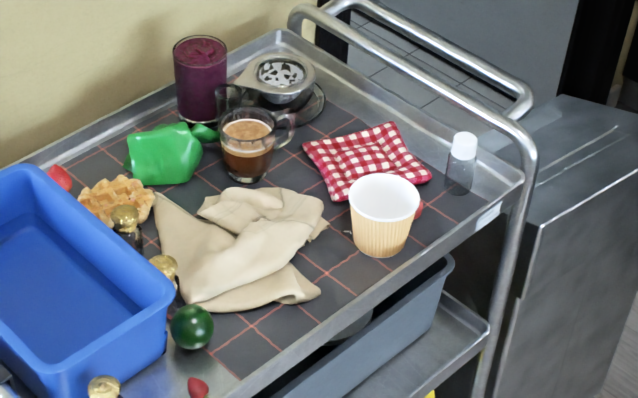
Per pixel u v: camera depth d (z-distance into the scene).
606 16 2.785
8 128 1.538
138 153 1.495
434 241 1.395
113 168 1.534
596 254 1.860
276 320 1.328
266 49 1.752
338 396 1.616
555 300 1.892
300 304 1.348
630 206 1.832
